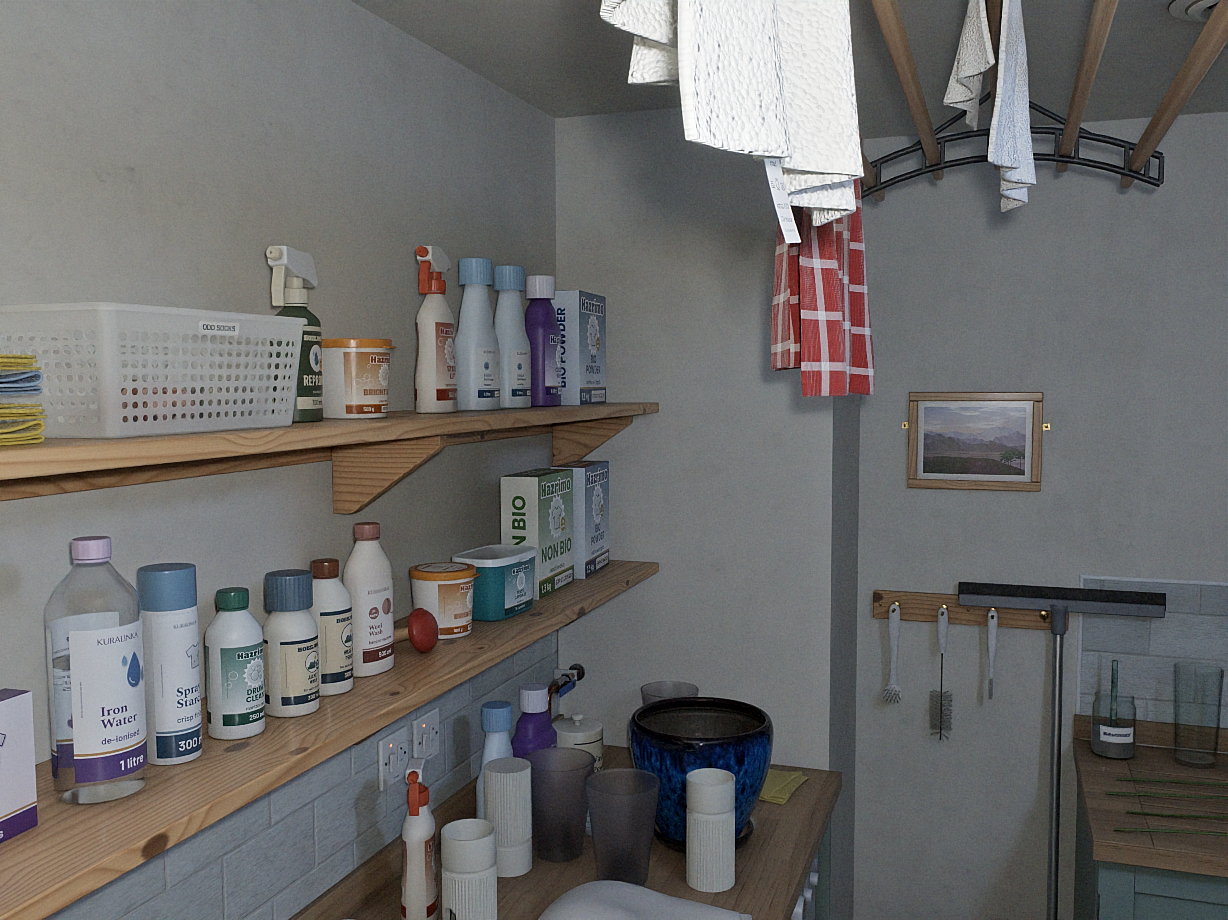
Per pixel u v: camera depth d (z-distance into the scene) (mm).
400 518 1843
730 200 2314
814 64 419
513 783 1819
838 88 420
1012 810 2656
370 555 1481
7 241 1106
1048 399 2561
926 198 2619
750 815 1936
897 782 2745
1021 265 2559
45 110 1147
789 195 482
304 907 1603
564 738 2182
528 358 1941
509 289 1908
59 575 1177
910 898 2755
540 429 2343
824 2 418
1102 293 2505
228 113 1415
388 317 1793
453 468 2018
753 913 1702
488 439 2107
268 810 1527
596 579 2193
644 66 448
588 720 2254
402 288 1833
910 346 2656
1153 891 2022
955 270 2609
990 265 2582
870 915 2793
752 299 2314
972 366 2612
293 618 1303
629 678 2472
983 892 2694
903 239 2643
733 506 2361
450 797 2022
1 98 1096
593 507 2246
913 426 2650
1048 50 1941
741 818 1903
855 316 1293
